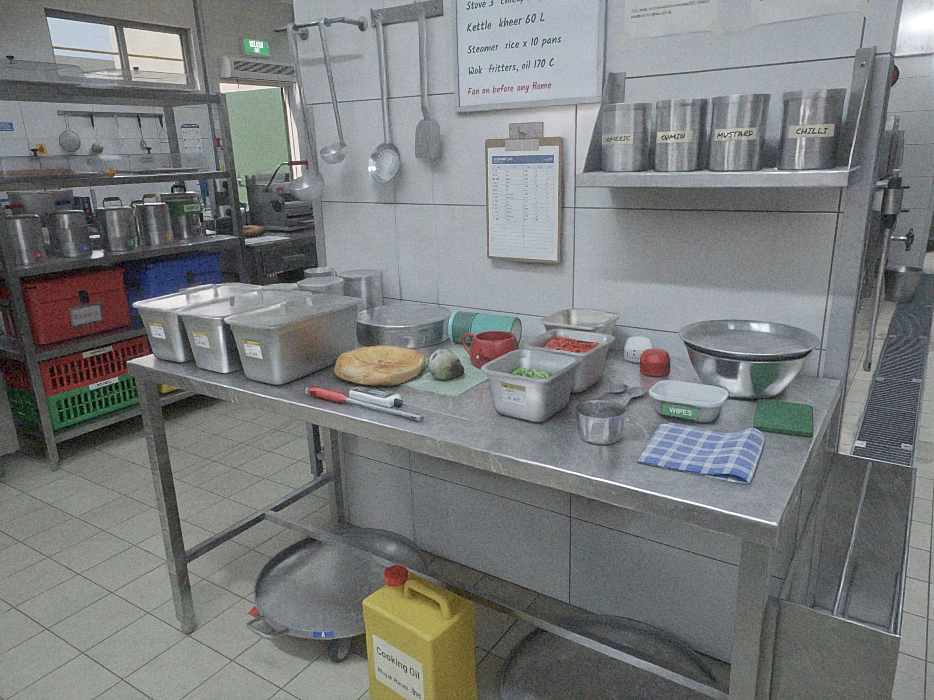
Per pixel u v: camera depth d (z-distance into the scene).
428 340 1.862
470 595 1.814
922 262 6.892
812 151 1.325
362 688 1.834
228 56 7.370
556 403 1.353
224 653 1.981
